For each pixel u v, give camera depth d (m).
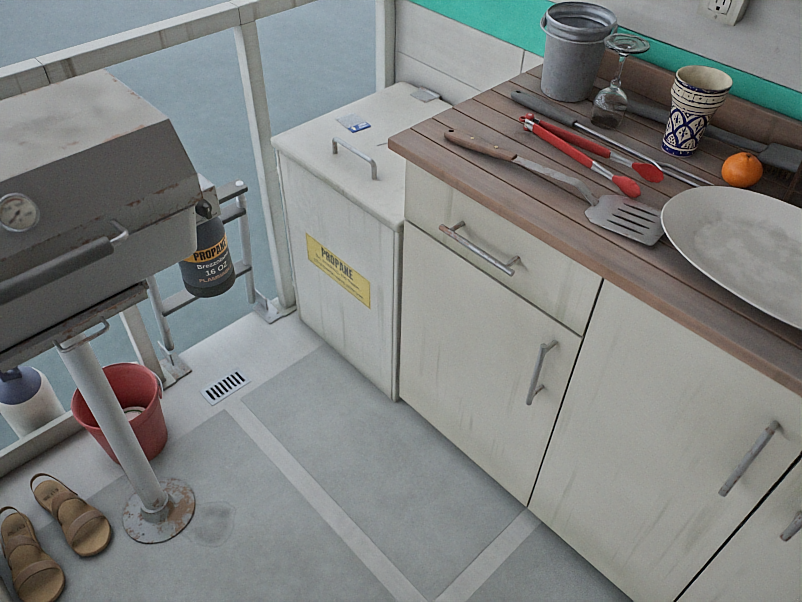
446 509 1.595
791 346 0.824
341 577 1.473
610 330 1.027
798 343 0.828
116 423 1.281
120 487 1.619
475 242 1.171
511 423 1.380
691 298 0.882
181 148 0.928
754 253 0.944
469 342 1.347
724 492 0.954
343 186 1.441
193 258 1.179
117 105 0.938
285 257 1.924
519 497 1.513
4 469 1.624
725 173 1.060
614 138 1.170
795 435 0.866
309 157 1.519
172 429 1.743
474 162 1.106
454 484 1.643
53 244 0.843
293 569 1.484
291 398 1.821
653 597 1.304
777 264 0.928
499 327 1.243
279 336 1.985
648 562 1.258
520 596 1.451
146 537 1.522
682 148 1.117
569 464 1.294
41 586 1.432
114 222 0.878
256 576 1.471
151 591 1.443
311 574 1.477
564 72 1.217
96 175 0.864
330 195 1.510
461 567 1.495
